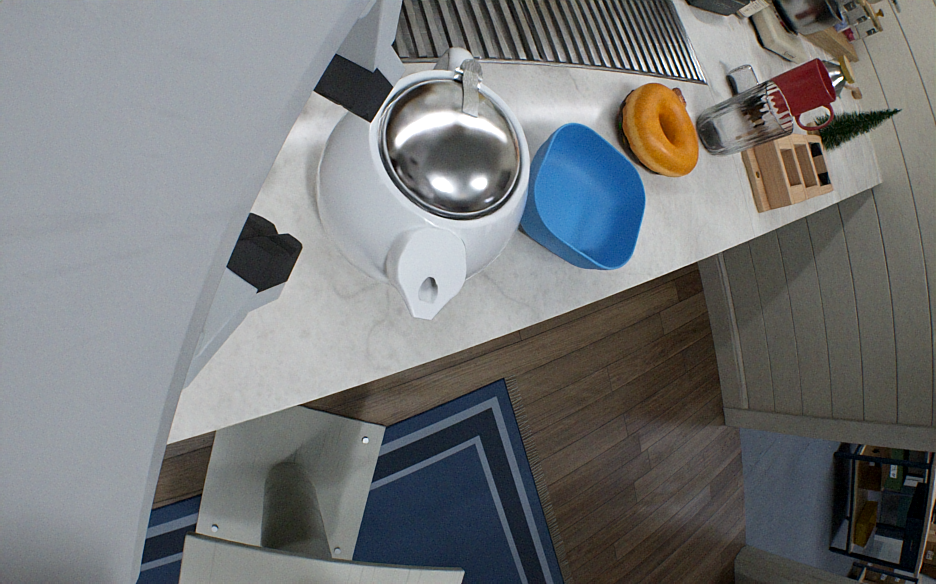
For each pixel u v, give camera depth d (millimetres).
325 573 389
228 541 357
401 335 262
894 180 970
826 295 1295
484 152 161
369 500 1081
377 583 412
